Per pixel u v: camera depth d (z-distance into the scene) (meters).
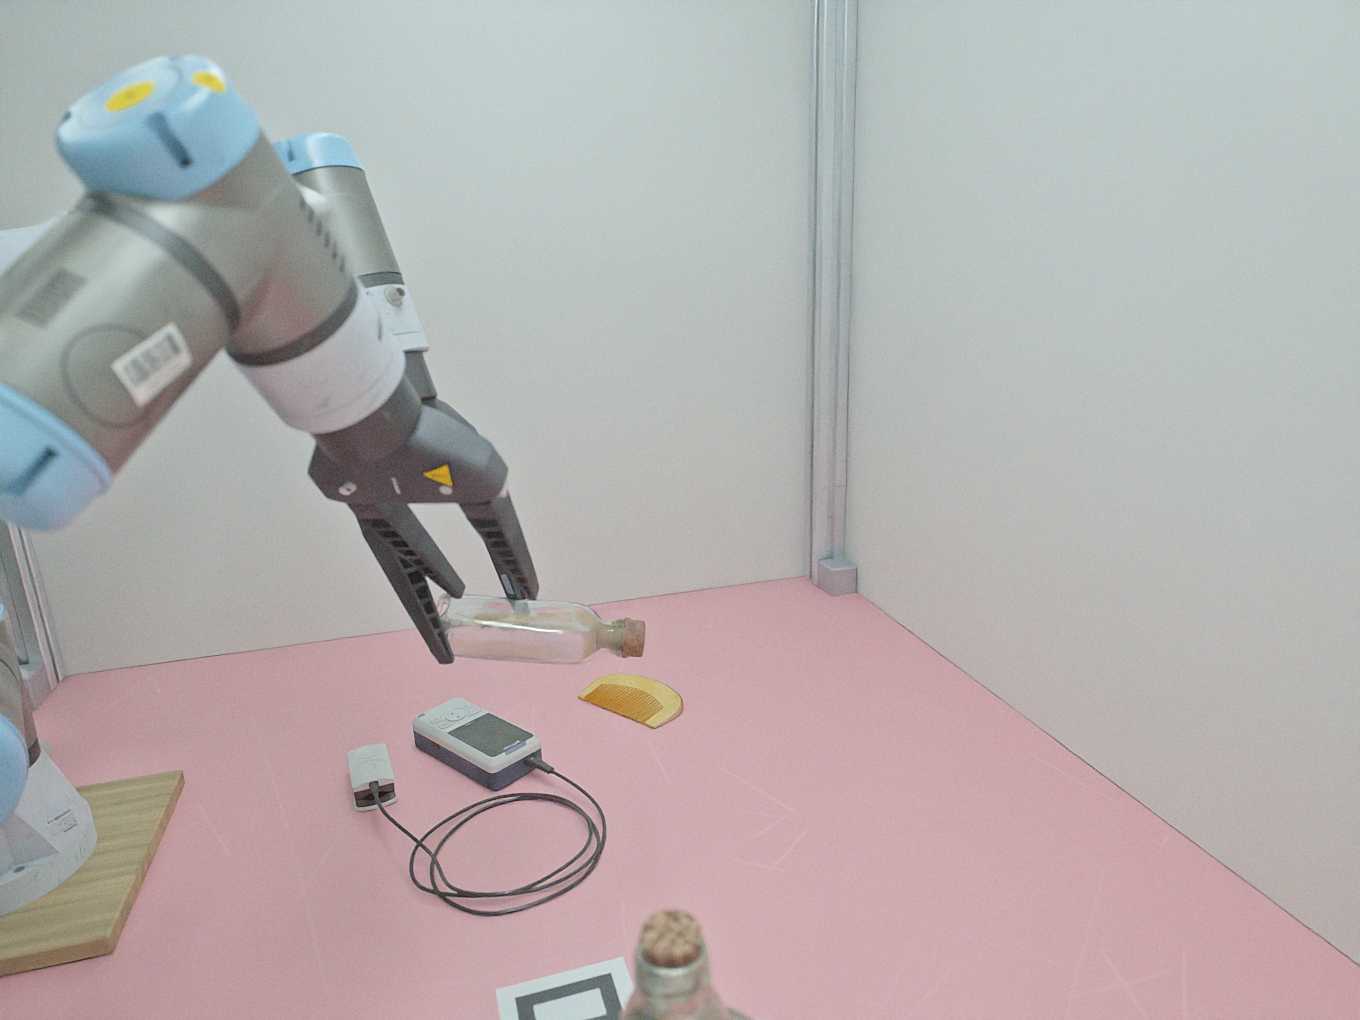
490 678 0.937
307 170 0.527
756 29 0.992
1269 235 0.541
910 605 1.010
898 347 0.974
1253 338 0.559
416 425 0.426
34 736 0.627
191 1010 0.532
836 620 1.055
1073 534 0.737
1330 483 0.521
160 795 0.722
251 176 0.314
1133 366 0.656
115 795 0.724
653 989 0.303
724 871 0.636
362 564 1.030
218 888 0.635
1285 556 0.554
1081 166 0.684
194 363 0.310
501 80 0.934
